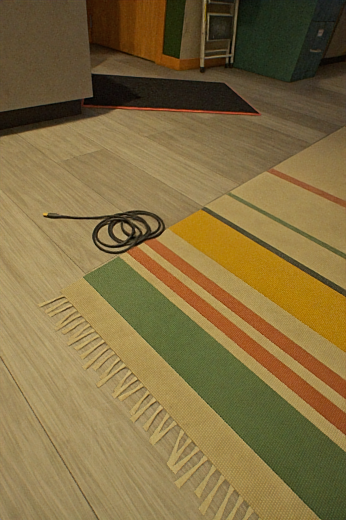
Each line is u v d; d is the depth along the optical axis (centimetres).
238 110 142.4
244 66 224.5
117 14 220.0
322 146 118.3
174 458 35.5
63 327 47.4
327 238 71.6
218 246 65.5
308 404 41.5
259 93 176.1
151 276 56.9
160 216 72.7
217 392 41.6
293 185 90.7
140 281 55.7
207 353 45.9
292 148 114.7
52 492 32.3
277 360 46.1
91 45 245.9
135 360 44.0
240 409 40.2
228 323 50.5
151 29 204.4
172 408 39.5
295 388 43.1
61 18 91.3
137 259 60.1
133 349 45.3
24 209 69.7
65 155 92.4
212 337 48.1
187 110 135.4
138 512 31.7
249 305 53.8
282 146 115.3
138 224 69.4
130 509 31.8
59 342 45.4
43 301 50.8
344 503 33.6
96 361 43.7
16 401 38.7
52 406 38.7
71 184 79.9
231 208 77.7
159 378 42.3
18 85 92.7
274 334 49.7
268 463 35.8
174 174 89.7
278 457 36.4
